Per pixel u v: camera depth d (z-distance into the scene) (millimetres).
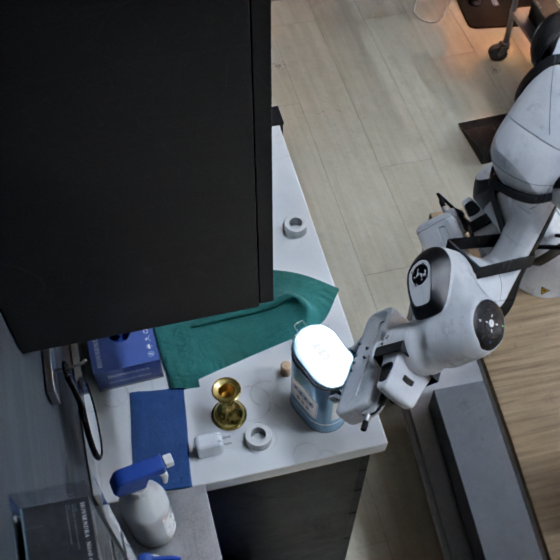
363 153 3157
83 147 804
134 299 1024
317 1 3660
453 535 2208
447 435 2265
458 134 3217
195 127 820
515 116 1176
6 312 983
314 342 1442
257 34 748
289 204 1864
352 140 3193
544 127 1148
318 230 2957
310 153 3155
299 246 1802
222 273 1025
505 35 3352
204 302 1065
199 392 1612
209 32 730
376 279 2846
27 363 1096
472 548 2170
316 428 1559
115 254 947
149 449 1541
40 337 1041
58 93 743
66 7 671
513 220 1300
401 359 1283
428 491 2296
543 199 1210
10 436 885
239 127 835
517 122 1170
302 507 1769
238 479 1526
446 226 1550
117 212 891
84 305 1009
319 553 2088
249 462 1534
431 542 2348
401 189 3062
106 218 894
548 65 1157
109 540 897
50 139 785
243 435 1563
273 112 2012
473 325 1196
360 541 2351
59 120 769
